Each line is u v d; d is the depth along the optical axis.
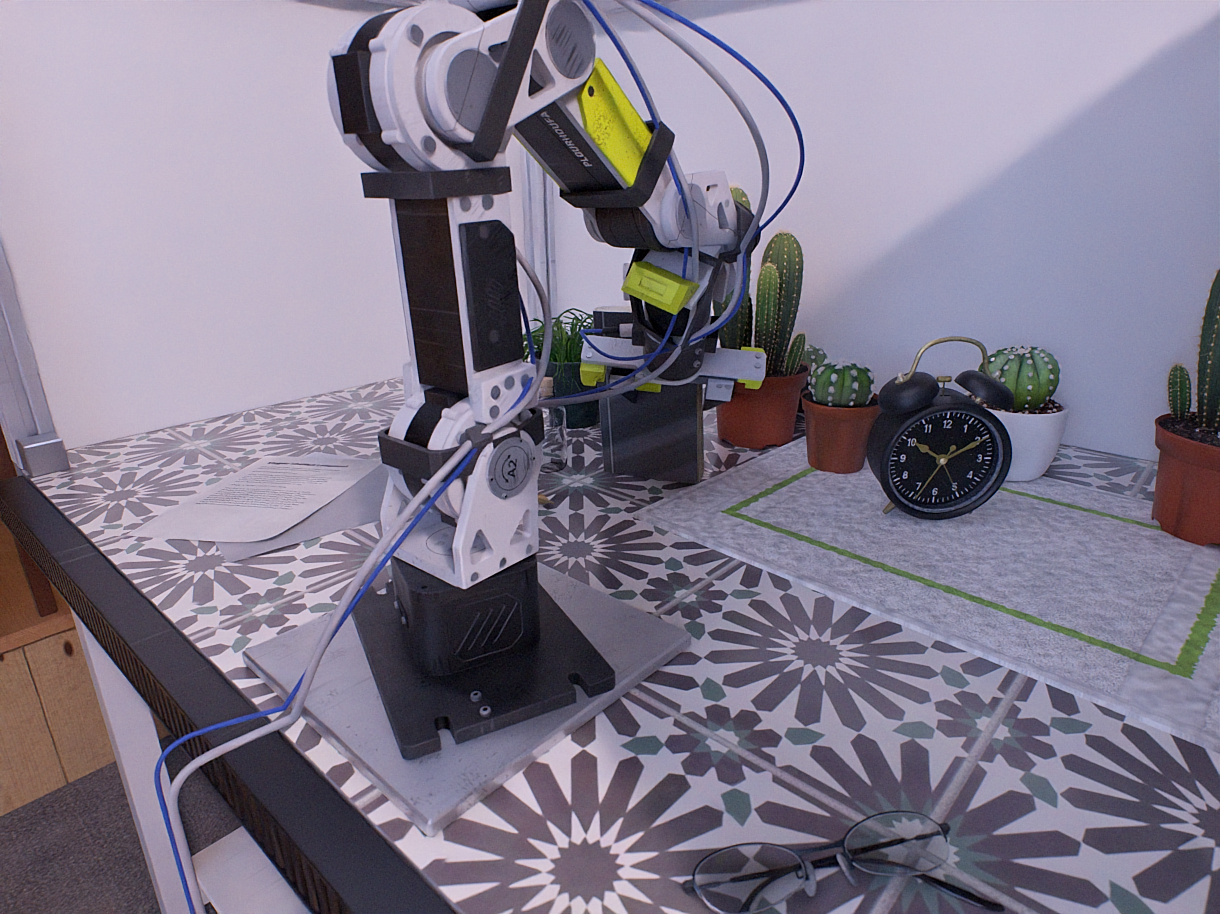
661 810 0.372
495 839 0.356
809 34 0.945
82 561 0.632
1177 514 0.631
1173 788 0.382
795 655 0.491
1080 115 0.780
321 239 1.065
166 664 0.495
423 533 0.475
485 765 0.387
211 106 0.926
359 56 0.340
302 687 0.392
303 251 1.050
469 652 0.448
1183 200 0.742
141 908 1.292
